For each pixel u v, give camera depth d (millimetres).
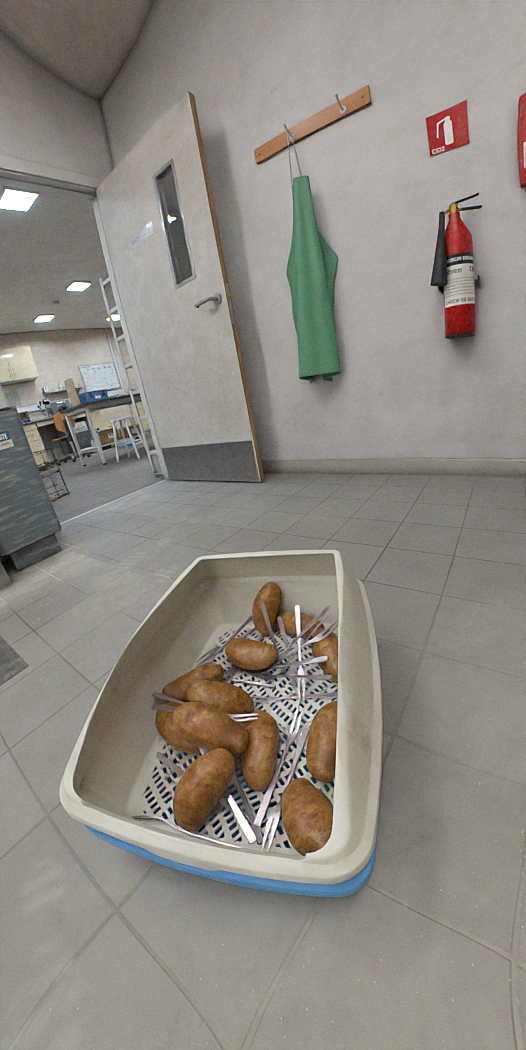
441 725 479
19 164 1335
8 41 1209
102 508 2132
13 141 1290
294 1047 206
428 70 866
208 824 361
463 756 428
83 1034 224
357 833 246
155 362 2064
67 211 2644
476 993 214
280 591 643
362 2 870
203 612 681
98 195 1706
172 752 505
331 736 395
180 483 2374
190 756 448
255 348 1839
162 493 2194
